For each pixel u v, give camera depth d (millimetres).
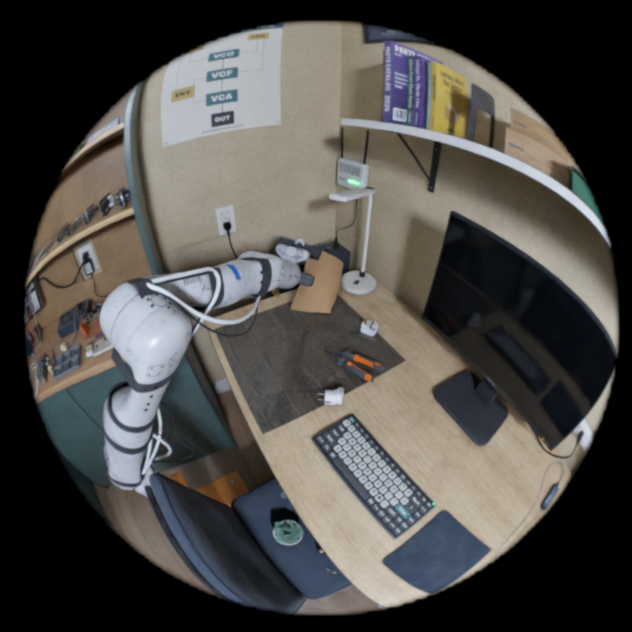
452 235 560
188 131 691
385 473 538
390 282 1084
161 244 892
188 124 673
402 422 648
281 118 831
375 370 746
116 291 246
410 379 749
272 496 726
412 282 973
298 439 614
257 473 1188
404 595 283
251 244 1113
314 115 881
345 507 489
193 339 1228
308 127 906
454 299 619
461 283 584
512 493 452
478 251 511
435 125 478
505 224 571
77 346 617
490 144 458
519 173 466
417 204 814
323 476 545
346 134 950
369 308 978
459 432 615
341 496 509
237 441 1312
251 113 763
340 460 562
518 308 459
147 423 323
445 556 361
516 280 446
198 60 482
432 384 734
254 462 1231
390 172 854
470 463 545
